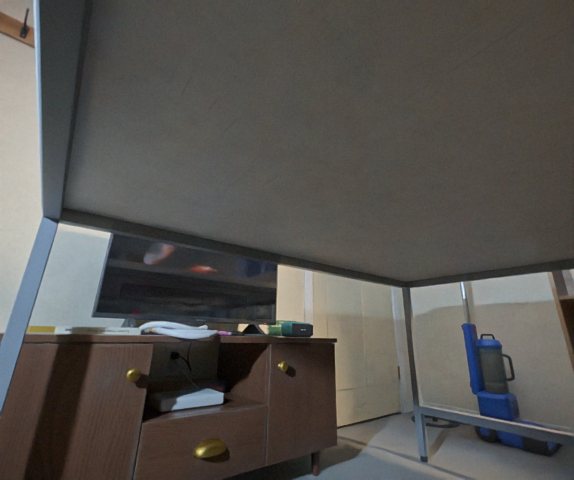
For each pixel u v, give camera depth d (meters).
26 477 0.630
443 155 0.471
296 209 0.680
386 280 1.418
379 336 2.147
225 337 0.976
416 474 1.157
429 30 0.280
